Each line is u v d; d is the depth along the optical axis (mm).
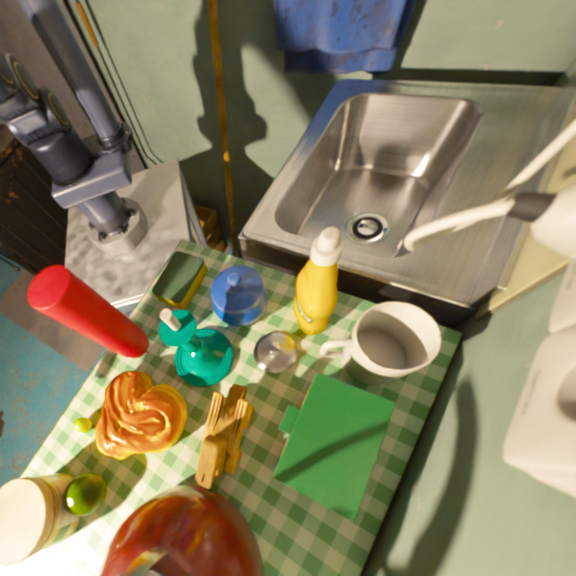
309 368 371
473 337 318
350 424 270
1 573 403
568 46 453
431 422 313
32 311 1768
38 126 446
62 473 403
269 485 336
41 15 369
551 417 119
